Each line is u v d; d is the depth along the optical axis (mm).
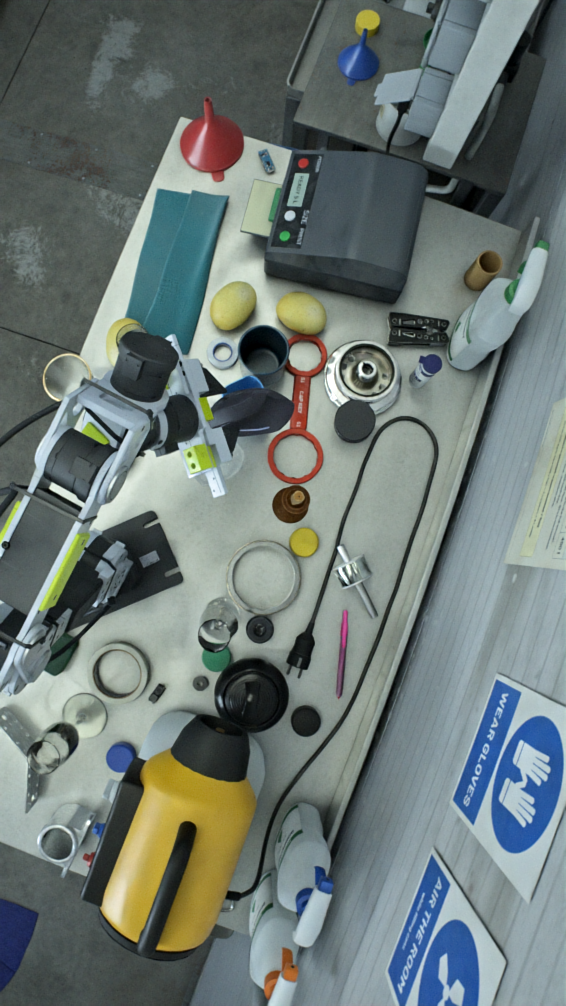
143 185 2041
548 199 1124
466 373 1095
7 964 1851
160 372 650
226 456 798
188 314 1097
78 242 2030
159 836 750
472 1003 487
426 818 726
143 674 1035
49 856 951
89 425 694
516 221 1318
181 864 690
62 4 2102
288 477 1071
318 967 878
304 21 2091
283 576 1070
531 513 748
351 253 969
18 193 2045
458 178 1221
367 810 945
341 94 1231
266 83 2072
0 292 2019
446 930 572
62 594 795
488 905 526
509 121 1225
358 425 1035
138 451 690
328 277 1052
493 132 1223
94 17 2097
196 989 1806
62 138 2057
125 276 1112
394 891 730
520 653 654
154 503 1081
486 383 1033
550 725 539
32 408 1988
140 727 1052
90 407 634
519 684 625
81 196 2043
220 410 839
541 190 1193
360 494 1080
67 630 789
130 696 1033
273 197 1063
